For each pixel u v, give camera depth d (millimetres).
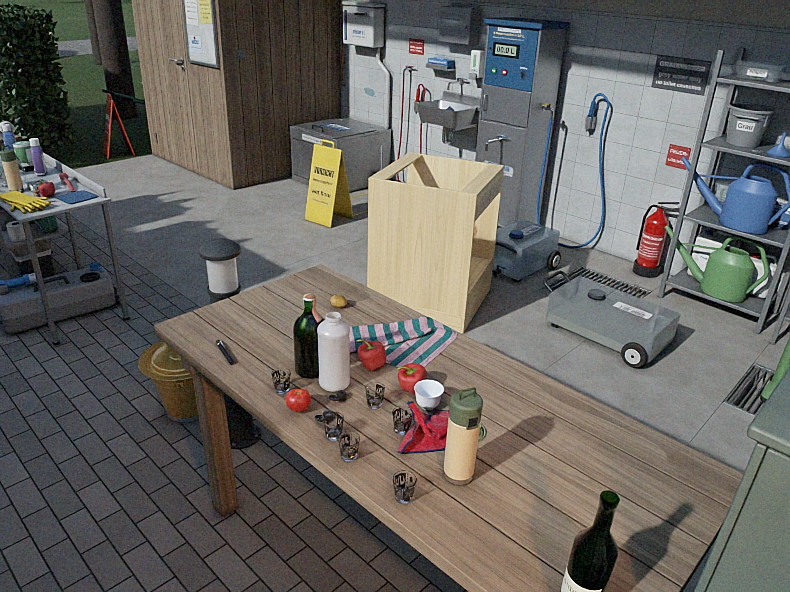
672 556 1221
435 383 1638
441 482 1391
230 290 2253
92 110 8402
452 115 4676
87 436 2581
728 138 3431
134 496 2298
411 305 3481
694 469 1446
